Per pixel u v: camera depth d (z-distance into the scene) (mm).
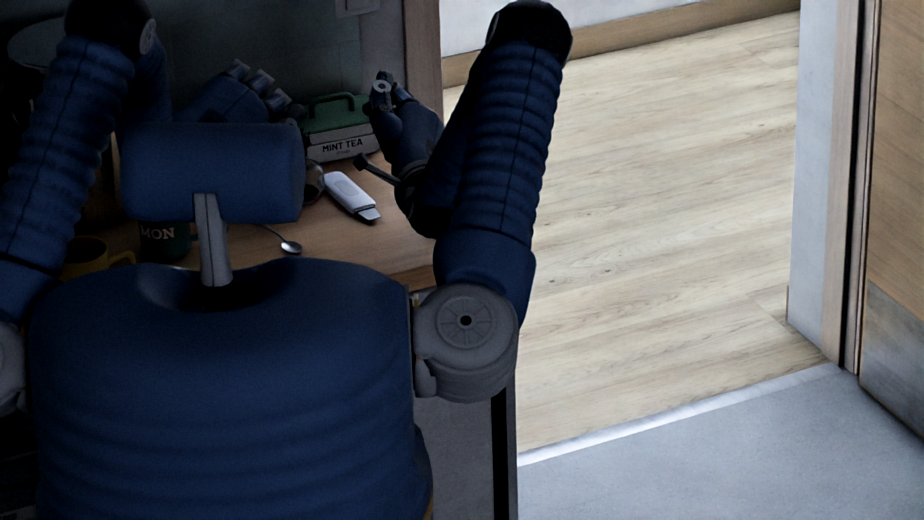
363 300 2672
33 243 2759
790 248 5444
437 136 3502
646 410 4857
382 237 3650
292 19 4000
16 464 3428
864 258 4810
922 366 4649
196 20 3922
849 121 4704
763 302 5231
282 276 2734
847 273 4870
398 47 4123
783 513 4521
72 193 2796
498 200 2826
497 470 3886
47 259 2767
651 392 4918
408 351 2707
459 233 2795
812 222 4951
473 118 2926
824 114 4802
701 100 6160
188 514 2608
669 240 5496
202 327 2615
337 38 4054
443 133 3221
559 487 4622
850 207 4793
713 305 5226
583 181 5773
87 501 2643
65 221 2789
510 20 2972
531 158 2879
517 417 4849
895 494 4564
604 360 5035
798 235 5019
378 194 3778
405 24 4096
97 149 2827
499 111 2897
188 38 3930
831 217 4859
